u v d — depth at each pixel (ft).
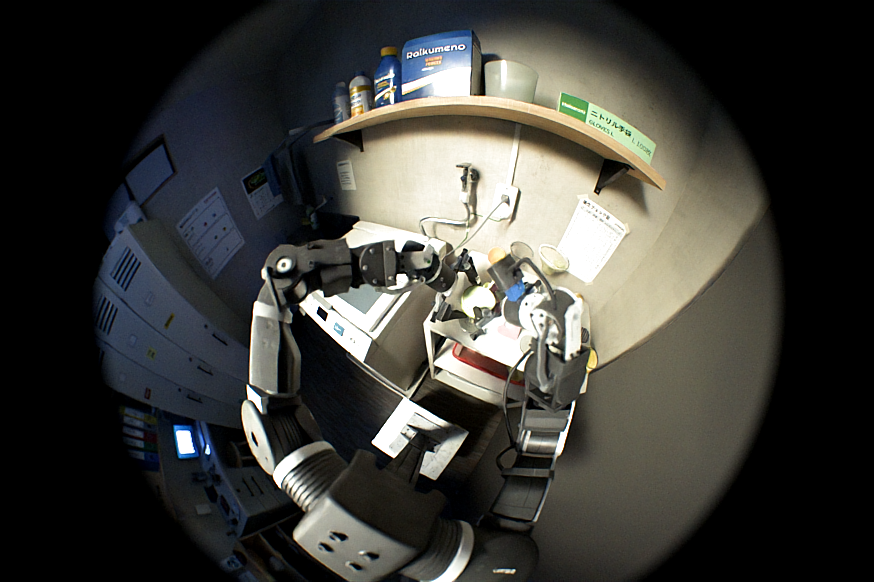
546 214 1.468
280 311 0.427
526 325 0.748
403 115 0.981
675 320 0.338
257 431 0.208
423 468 1.723
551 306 0.570
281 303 0.459
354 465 0.365
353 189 2.444
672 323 0.367
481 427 3.301
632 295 1.083
